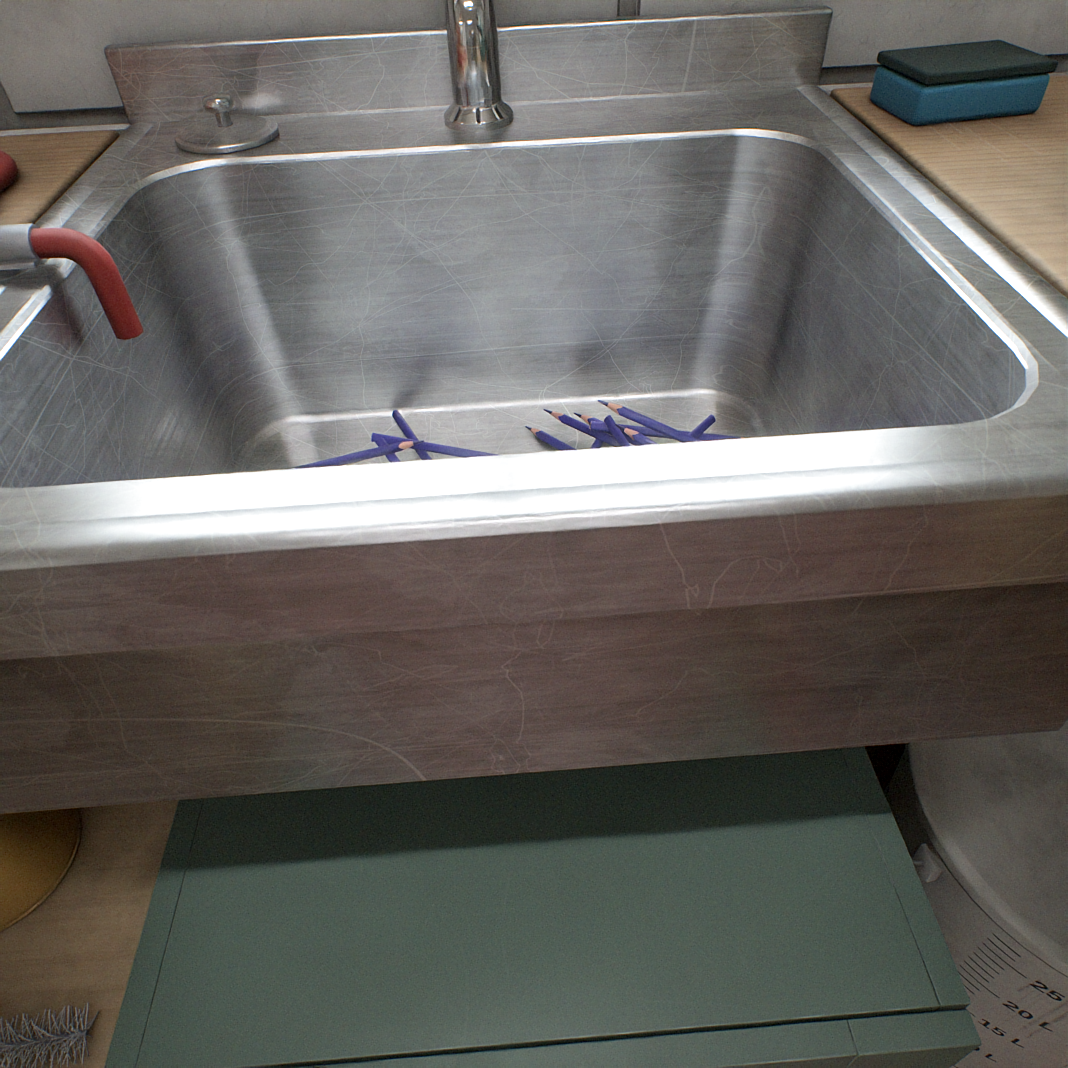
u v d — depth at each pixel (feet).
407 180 1.686
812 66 1.842
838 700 1.080
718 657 0.992
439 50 1.768
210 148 1.650
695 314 1.930
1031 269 1.160
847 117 1.683
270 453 1.943
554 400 2.055
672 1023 1.448
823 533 0.838
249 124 1.720
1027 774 2.328
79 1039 1.579
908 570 0.890
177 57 1.743
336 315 1.872
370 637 0.918
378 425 2.013
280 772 1.112
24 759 1.046
